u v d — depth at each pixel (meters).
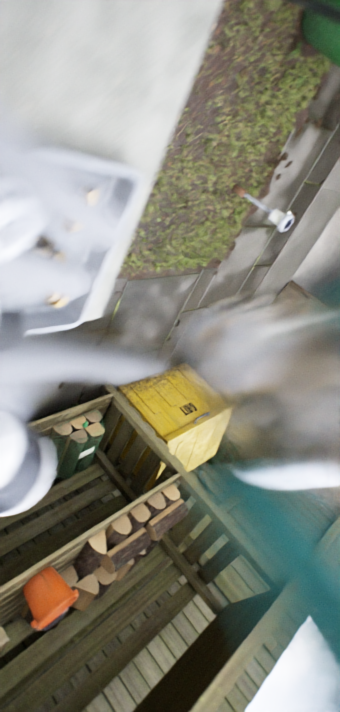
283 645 0.054
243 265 2.821
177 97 0.487
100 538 1.931
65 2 0.346
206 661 1.877
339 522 3.515
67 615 2.254
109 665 2.002
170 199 1.868
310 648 0.050
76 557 1.989
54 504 2.692
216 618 2.331
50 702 1.961
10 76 0.356
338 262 4.224
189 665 1.961
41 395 2.249
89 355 0.099
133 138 0.484
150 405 2.762
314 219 3.085
